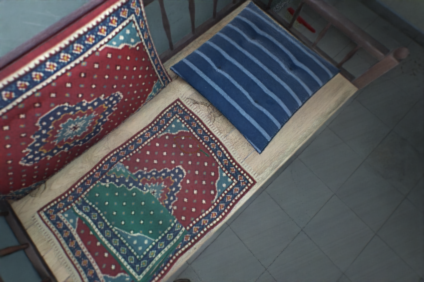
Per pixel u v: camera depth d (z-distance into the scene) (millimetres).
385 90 1402
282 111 844
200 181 823
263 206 1204
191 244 756
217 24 1031
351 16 1565
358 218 1187
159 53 977
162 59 937
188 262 1127
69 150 706
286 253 1139
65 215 788
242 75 873
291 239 1158
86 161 849
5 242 849
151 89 811
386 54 773
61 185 824
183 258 756
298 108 872
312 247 1147
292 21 986
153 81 784
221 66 912
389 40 1509
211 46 920
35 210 799
